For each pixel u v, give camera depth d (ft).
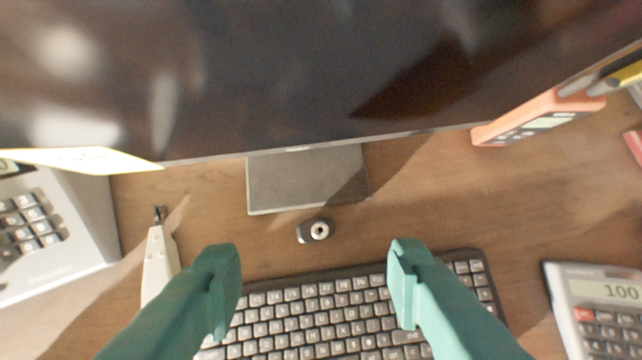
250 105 0.461
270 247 1.027
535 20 0.352
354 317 0.891
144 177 1.110
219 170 1.117
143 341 0.271
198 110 0.456
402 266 0.423
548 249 1.021
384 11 0.290
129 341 0.272
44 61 0.315
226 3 0.255
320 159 1.080
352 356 0.867
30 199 0.904
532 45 0.408
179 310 0.322
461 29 0.340
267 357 0.879
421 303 0.383
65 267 0.941
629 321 0.907
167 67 0.336
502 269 1.001
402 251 0.457
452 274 0.412
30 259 0.929
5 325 0.973
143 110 0.436
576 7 0.346
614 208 1.064
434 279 0.390
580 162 1.115
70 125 0.466
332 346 0.873
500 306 0.921
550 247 1.023
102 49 0.300
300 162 1.077
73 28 0.273
